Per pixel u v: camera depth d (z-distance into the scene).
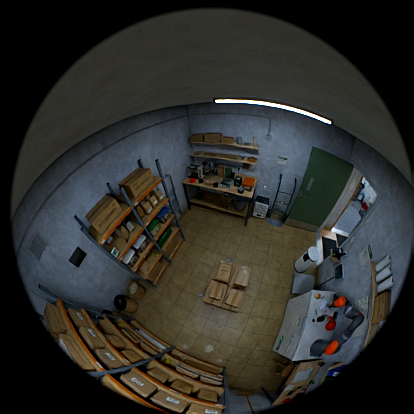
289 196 2.746
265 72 0.158
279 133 1.922
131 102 0.350
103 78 0.061
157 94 0.376
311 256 1.748
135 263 1.600
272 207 2.918
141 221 1.552
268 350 1.133
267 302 1.825
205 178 2.965
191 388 0.338
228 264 2.015
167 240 2.327
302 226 2.799
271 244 2.675
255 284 2.109
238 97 0.895
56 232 0.640
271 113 1.714
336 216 2.338
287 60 0.070
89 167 0.971
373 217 0.735
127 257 1.490
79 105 0.087
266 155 2.362
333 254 1.451
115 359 0.310
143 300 1.901
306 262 1.846
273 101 0.794
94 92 0.085
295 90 0.246
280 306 1.719
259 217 3.173
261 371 0.807
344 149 1.349
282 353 0.810
